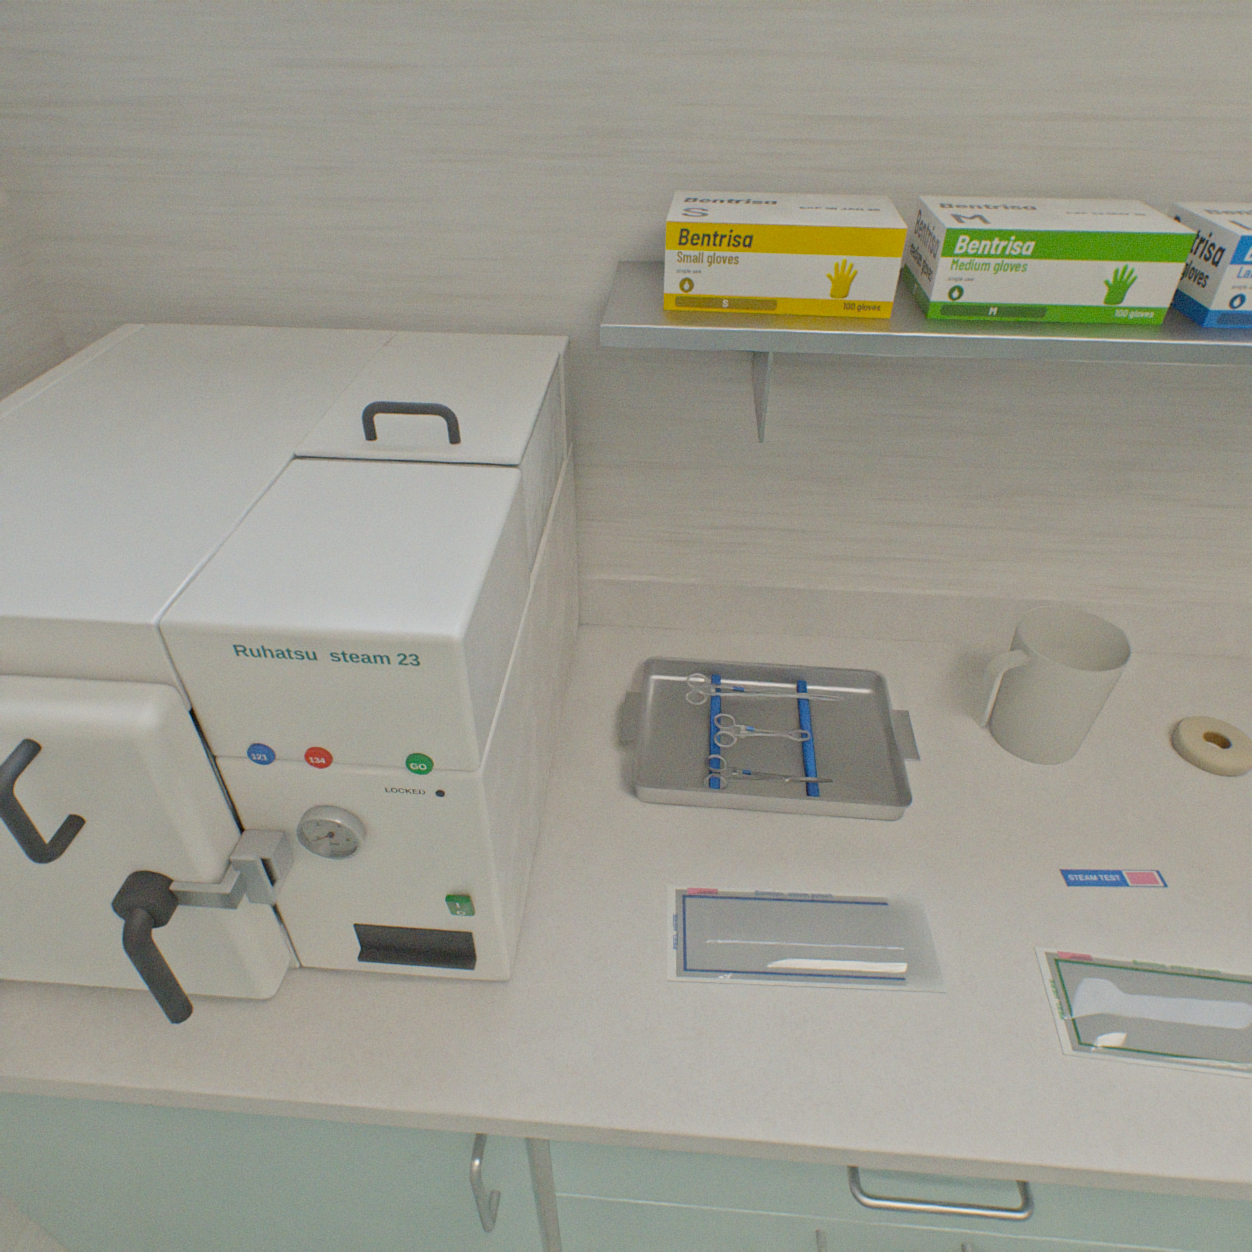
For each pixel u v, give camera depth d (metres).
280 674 0.534
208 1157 0.841
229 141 0.852
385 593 0.541
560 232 0.880
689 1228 0.857
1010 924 0.815
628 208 0.861
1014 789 0.947
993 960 0.785
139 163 0.871
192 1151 0.834
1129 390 0.934
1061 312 0.737
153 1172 0.879
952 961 0.784
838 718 1.033
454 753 0.567
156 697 0.524
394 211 0.880
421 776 0.584
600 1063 0.711
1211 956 0.789
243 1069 0.706
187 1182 0.889
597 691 1.072
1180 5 0.729
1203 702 1.059
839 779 0.956
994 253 0.712
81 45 0.811
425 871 0.651
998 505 1.031
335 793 0.602
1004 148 0.803
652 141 0.823
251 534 0.596
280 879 0.621
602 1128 0.674
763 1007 0.749
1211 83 0.760
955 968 0.779
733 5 0.753
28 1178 0.921
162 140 0.856
